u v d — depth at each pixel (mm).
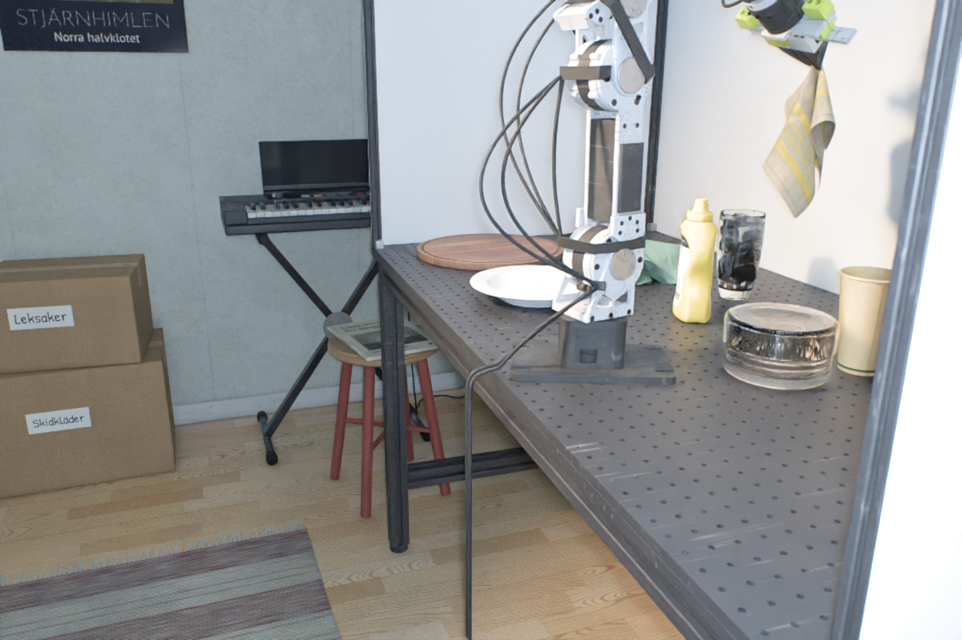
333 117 2621
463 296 1395
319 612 1768
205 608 1780
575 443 839
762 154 1578
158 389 2315
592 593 1844
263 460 2474
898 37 1244
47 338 2192
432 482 1969
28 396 2194
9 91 2292
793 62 1471
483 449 2552
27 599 1809
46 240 2434
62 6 2272
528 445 970
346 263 2776
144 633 1700
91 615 1756
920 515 428
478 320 1258
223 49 2451
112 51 2346
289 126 2582
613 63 912
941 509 432
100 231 2478
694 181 1811
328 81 2584
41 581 1873
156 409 2329
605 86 920
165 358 2547
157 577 1890
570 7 929
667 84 1881
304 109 2583
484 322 1248
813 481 762
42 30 2272
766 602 586
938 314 390
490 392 1118
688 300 1233
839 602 462
